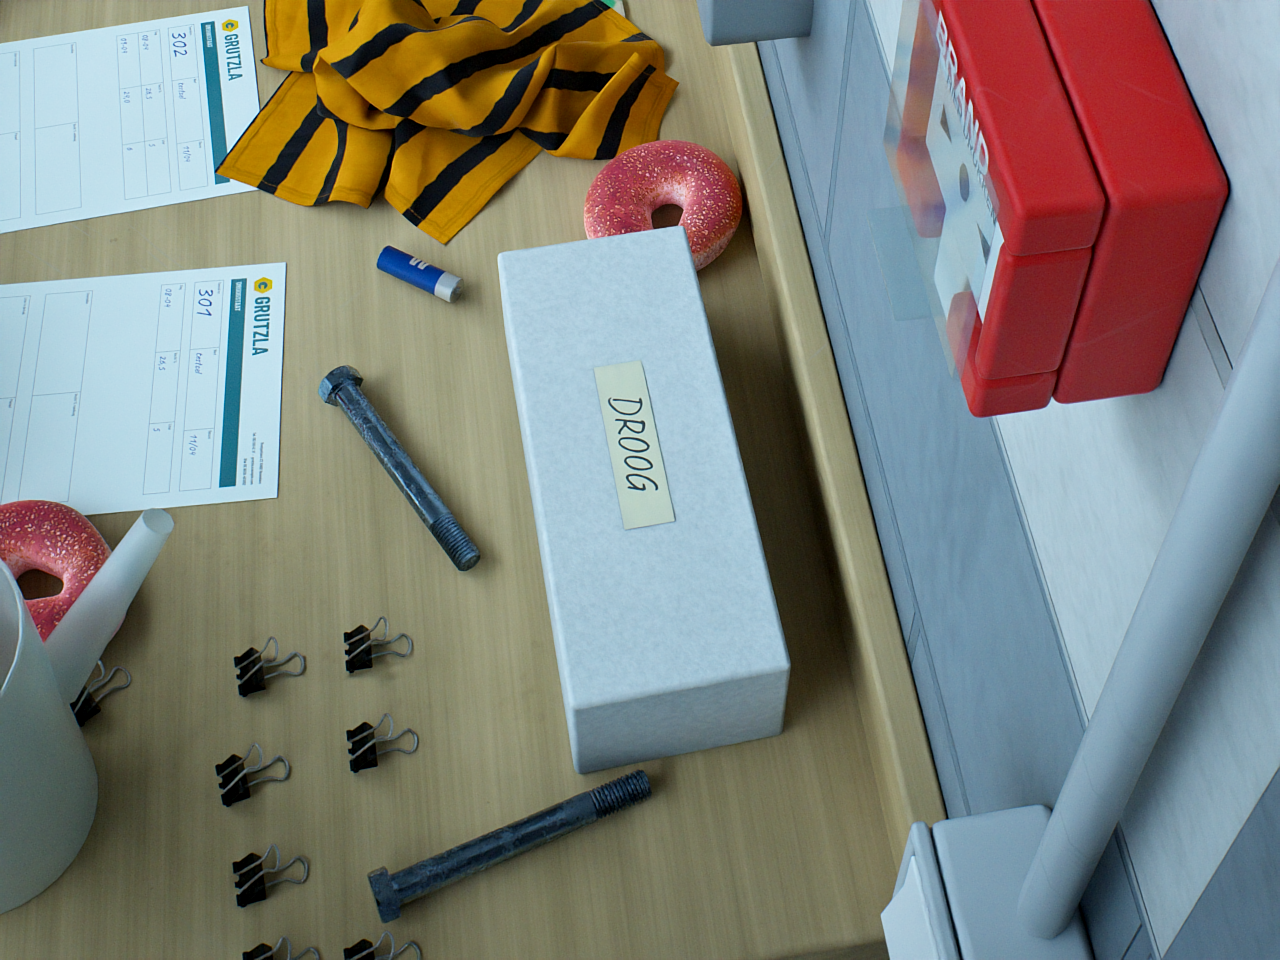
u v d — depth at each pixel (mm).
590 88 1160
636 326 972
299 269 1080
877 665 872
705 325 974
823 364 978
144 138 1138
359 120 1121
